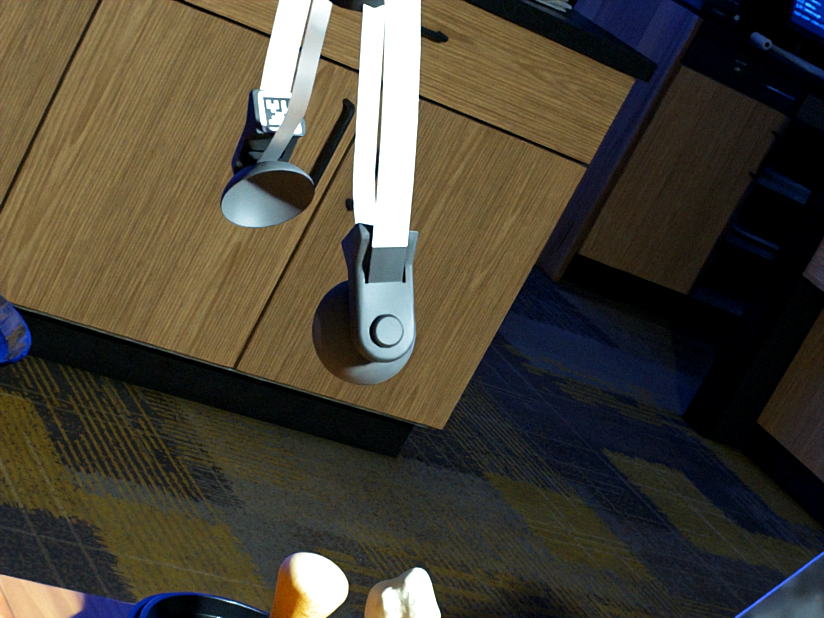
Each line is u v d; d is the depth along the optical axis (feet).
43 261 10.171
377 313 2.274
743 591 13.007
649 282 20.159
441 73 10.659
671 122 19.043
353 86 10.468
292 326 11.017
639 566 12.447
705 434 16.397
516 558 11.494
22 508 8.887
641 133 19.011
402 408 11.611
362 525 10.795
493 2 10.513
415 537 11.018
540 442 13.953
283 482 10.817
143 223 10.319
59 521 8.957
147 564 9.002
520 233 11.381
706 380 16.550
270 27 10.099
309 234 10.784
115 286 10.422
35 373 10.494
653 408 16.507
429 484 11.968
